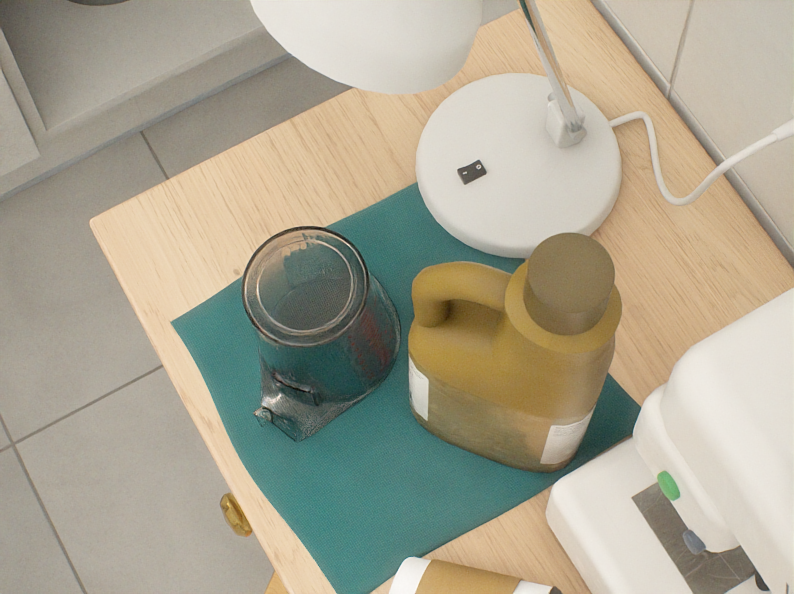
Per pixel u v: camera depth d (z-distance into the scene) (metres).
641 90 1.074
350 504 0.946
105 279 1.848
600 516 0.863
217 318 1.002
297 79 1.967
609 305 0.751
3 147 1.704
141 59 1.798
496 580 0.871
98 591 1.680
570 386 0.788
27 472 1.743
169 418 1.769
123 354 1.805
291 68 1.975
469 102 1.045
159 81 1.800
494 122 1.033
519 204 1.008
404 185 1.043
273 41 1.932
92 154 1.924
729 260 1.015
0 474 1.741
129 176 1.910
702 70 1.012
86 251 1.865
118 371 1.795
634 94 1.072
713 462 0.686
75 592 1.679
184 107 1.948
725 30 0.951
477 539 0.935
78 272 1.853
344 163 1.052
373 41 0.722
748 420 0.667
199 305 1.006
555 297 0.713
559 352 0.748
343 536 0.937
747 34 0.925
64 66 1.797
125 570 1.690
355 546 0.934
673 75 1.063
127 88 1.781
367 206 1.037
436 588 0.869
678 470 0.737
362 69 0.732
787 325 0.685
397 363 0.986
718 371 0.677
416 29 0.726
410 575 0.878
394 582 0.878
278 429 0.968
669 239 1.022
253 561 1.693
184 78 1.895
